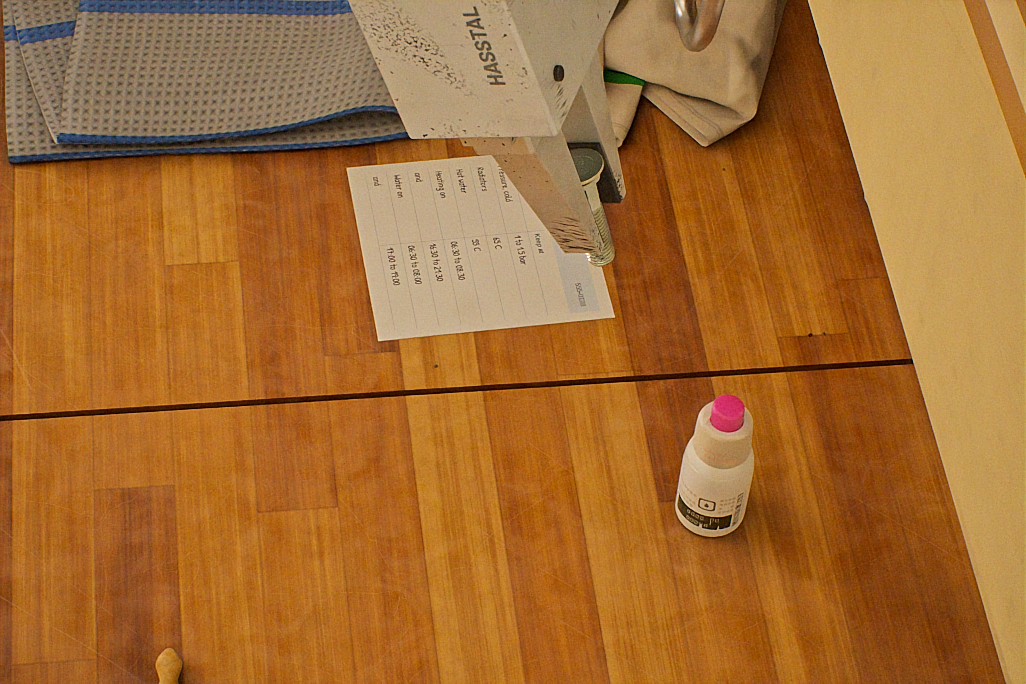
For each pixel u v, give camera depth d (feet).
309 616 4.028
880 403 4.376
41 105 4.670
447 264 4.530
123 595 4.034
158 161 4.660
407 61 2.922
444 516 4.170
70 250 4.506
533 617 4.049
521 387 4.373
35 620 3.995
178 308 4.431
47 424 4.249
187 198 4.603
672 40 4.821
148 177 4.632
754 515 4.205
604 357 4.410
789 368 4.426
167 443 4.237
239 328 4.409
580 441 4.287
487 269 4.528
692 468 4.063
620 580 4.105
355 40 4.791
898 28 1.590
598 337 4.439
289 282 4.484
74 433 4.240
